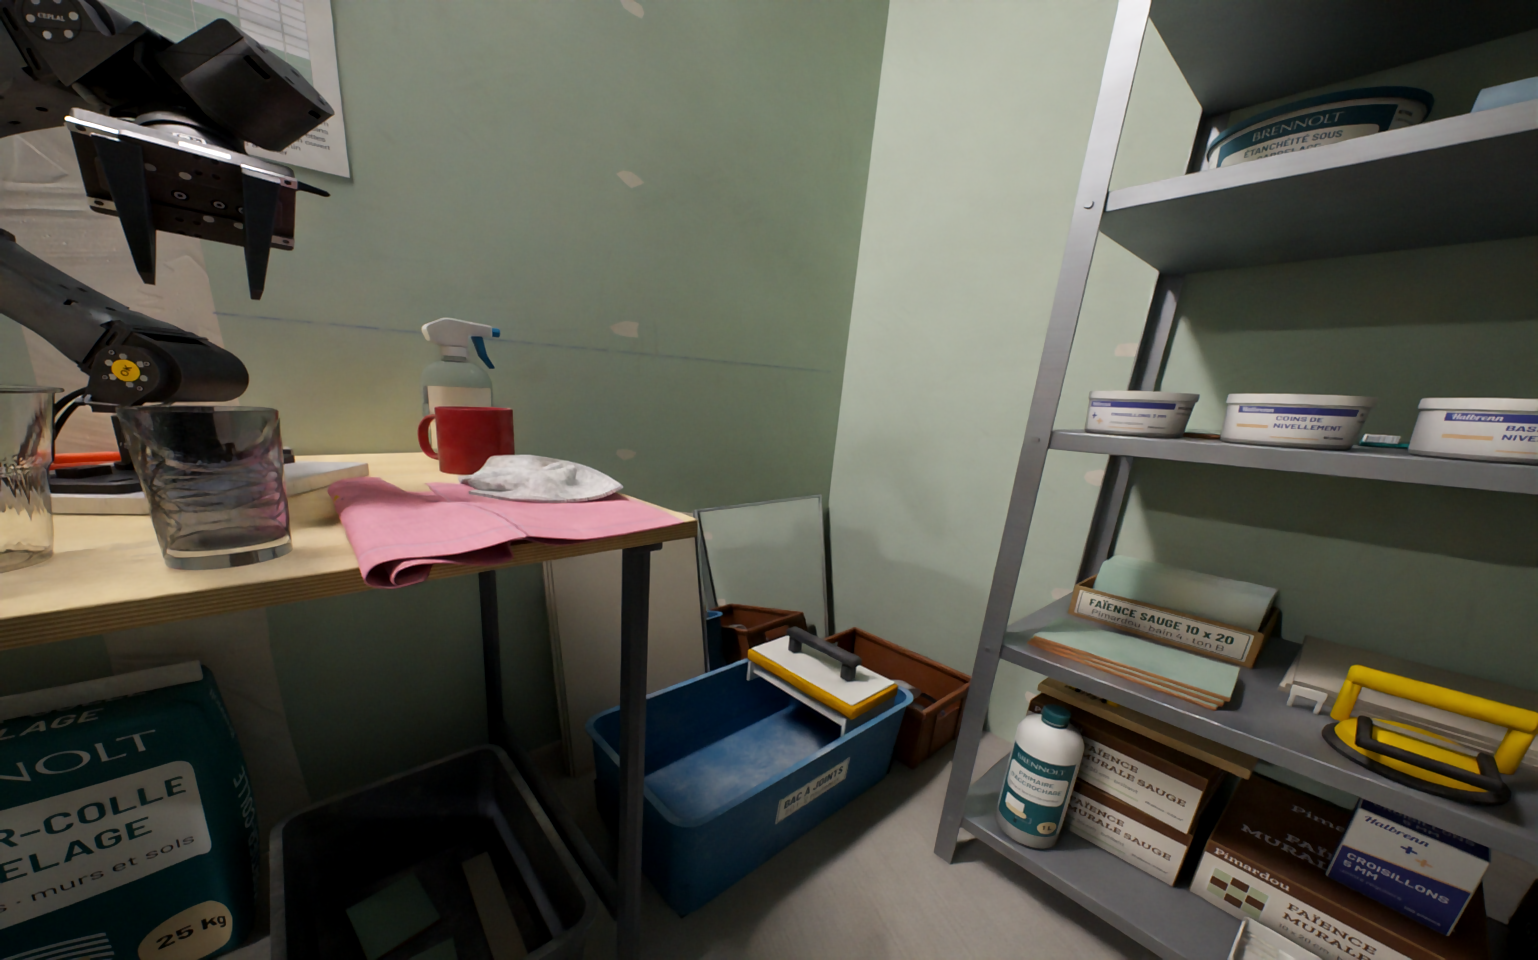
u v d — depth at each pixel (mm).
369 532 315
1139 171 863
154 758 573
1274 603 806
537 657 1006
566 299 873
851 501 1385
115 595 247
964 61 1043
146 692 588
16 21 354
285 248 413
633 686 494
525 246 815
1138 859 728
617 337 945
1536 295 610
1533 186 476
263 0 587
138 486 391
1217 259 740
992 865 835
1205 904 682
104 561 289
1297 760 522
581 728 982
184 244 596
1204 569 863
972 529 1148
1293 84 696
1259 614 734
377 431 755
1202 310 826
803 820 854
